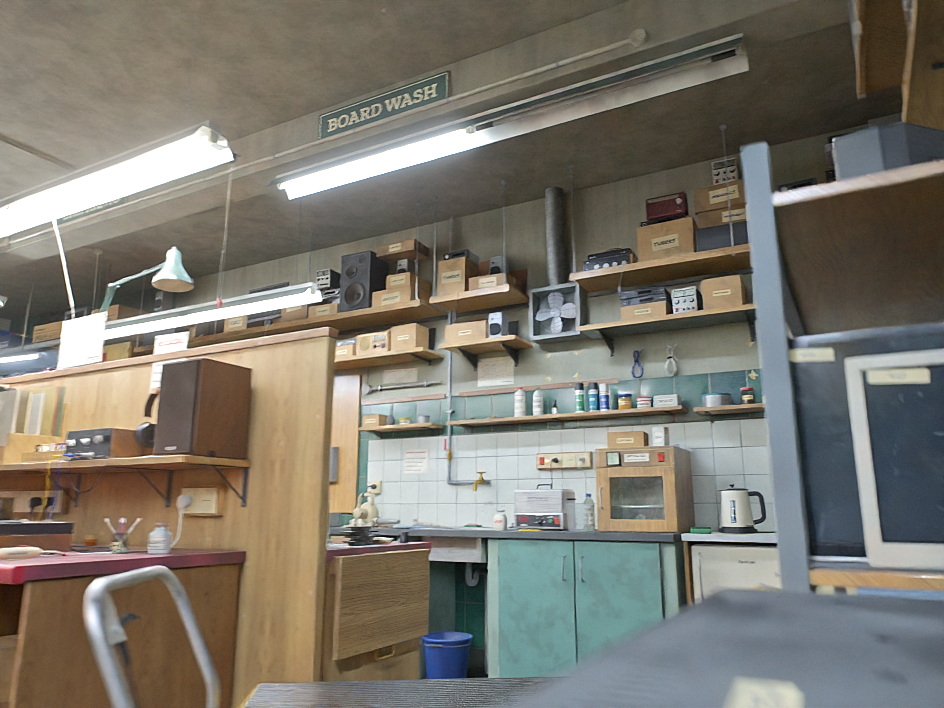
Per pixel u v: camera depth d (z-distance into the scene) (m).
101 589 1.017
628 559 3.396
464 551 3.936
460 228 5.007
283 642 2.091
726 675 0.297
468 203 4.802
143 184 2.672
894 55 2.097
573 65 2.956
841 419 1.025
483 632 4.334
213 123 2.384
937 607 0.508
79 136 3.950
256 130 3.883
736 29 2.690
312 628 2.048
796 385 1.063
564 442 4.305
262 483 2.254
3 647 1.907
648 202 4.094
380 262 5.088
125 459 2.194
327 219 5.073
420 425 4.651
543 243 4.650
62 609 1.718
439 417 4.791
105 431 2.295
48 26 3.050
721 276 4.005
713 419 3.893
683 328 4.068
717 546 3.297
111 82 3.449
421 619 2.474
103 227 4.598
